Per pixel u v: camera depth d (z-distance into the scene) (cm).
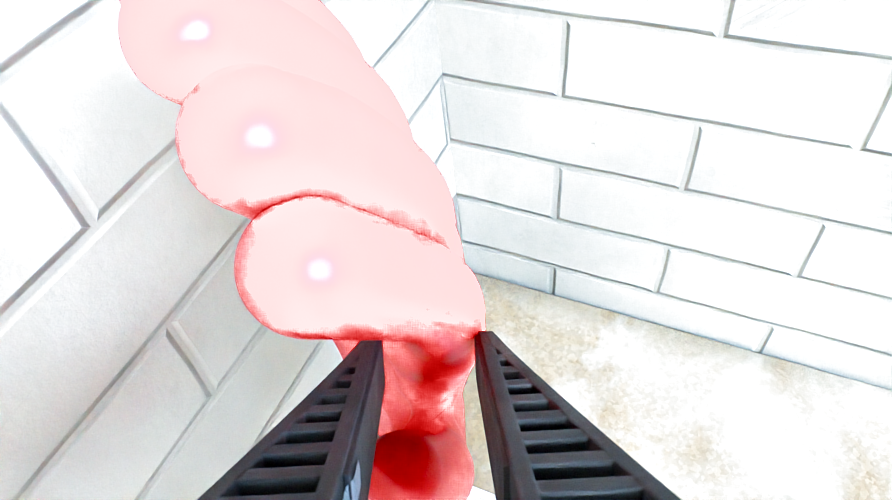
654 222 61.8
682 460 61.8
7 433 27.5
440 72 58.8
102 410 32.1
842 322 61.2
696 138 53.3
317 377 52.0
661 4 46.4
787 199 53.9
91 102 27.2
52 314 28.1
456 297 14.3
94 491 33.0
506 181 66.1
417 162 13.8
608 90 53.4
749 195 55.2
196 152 10.4
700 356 68.6
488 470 63.0
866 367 64.2
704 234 60.4
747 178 54.0
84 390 30.7
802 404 64.1
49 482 30.2
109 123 28.3
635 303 71.7
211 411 40.3
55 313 28.2
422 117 57.7
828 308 60.7
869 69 43.8
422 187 14.0
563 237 68.7
